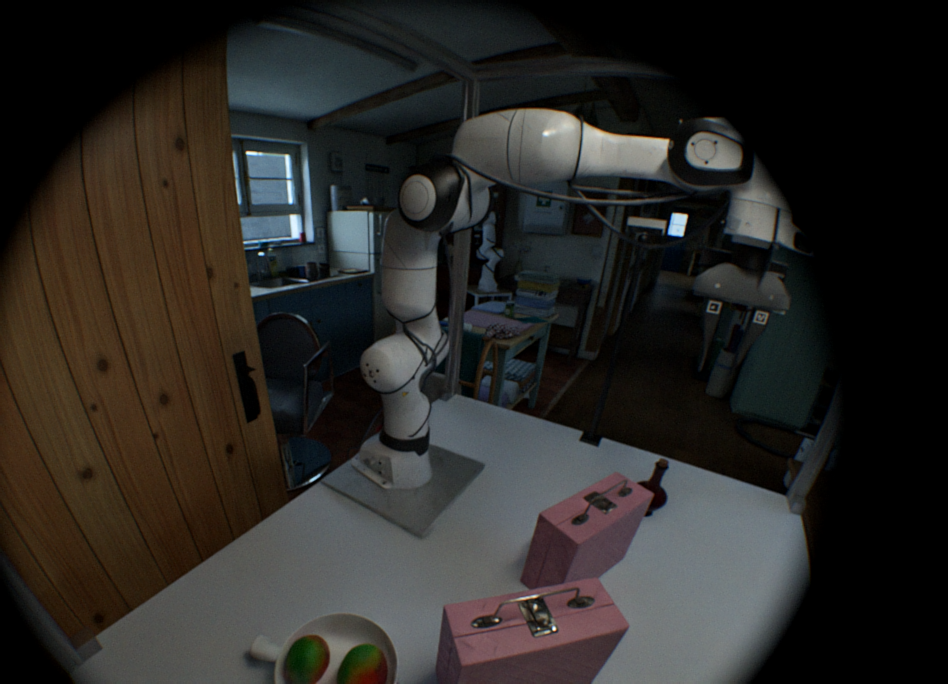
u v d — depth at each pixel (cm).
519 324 241.7
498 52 200.0
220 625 63.4
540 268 402.2
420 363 79.6
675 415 300.1
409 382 79.0
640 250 89.6
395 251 69.6
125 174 68.0
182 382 93.8
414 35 71.5
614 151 52.6
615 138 51.9
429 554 79.0
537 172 52.3
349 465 103.2
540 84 254.0
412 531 83.8
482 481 100.3
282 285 318.1
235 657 58.5
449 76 224.6
